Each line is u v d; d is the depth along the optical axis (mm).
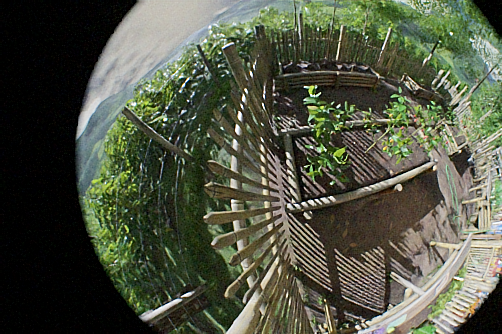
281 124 1538
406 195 1132
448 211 908
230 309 450
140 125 332
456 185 1062
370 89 1915
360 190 899
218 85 1958
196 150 1422
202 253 814
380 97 1825
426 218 962
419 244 827
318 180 970
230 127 417
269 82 1521
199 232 948
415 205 1065
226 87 2028
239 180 449
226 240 245
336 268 864
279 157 1358
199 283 568
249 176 1270
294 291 591
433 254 672
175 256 666
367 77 1679
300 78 1641
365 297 623
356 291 693
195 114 1785
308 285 780
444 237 733
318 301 659
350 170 999
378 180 966
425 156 1035
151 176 1201
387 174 964
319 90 1831
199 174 1222
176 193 1128
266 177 850
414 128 1206
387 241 936
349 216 1094
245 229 381
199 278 618
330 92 1808
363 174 977
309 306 628
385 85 2043
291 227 1064
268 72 1482
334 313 542
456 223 749
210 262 788
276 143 1429
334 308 590
